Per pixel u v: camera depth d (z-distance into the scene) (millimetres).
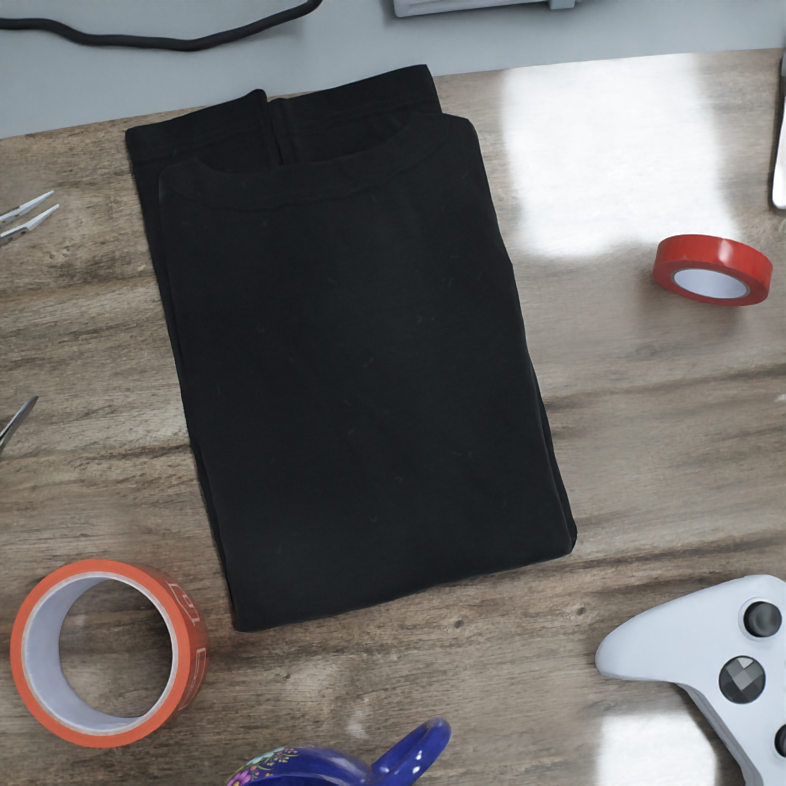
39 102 599
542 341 568
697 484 552
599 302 571
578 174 585
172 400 564
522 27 604
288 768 439
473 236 555
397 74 589
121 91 599
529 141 589
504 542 529
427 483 534
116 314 573
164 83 600
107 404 564
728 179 584
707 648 490
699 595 503
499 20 605
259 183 578
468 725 531
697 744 527
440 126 582
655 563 545
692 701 531
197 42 597
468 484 538
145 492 555
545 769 526
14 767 528
